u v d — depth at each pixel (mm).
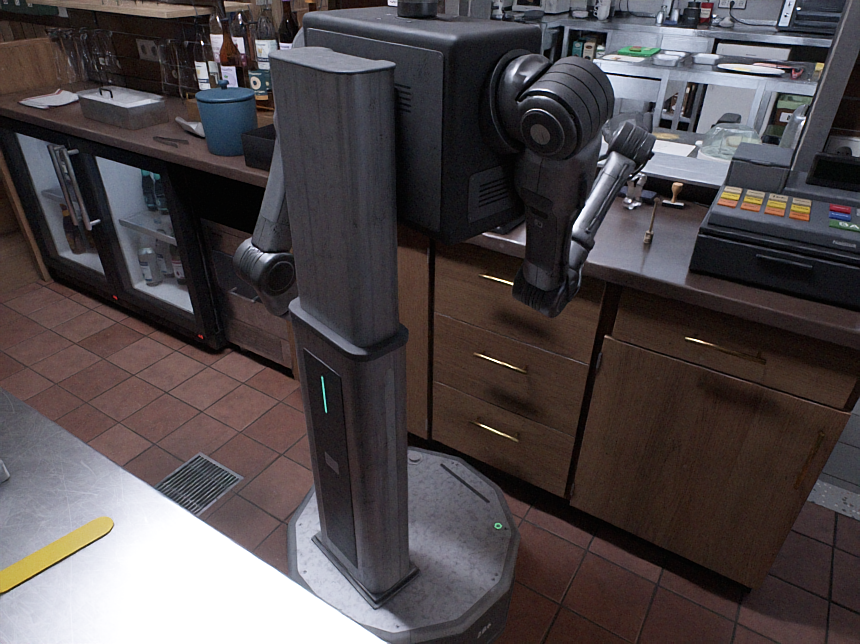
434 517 1534
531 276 1118
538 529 1821
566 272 1096
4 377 2413
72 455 827
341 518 1283
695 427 1418
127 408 2263
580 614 1595
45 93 2684
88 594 653
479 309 1609
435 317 1711
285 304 1308
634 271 1306
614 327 1411
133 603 645
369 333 976
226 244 2224
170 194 2132
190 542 711
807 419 1263
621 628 1563
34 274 3140
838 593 1653
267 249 1204
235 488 1942
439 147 835
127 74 2793
